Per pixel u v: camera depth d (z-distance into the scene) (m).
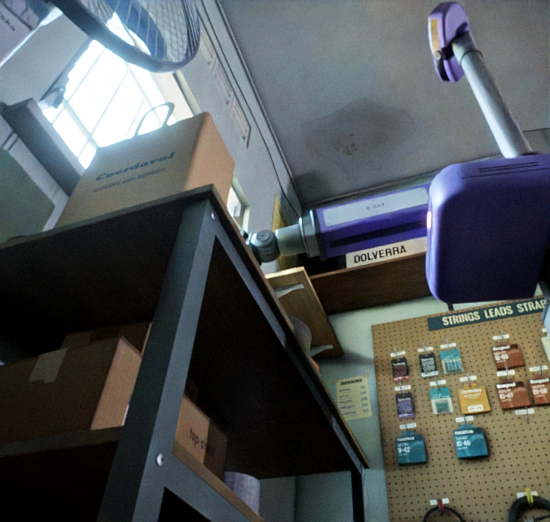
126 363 0.634
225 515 0.539
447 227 0.994
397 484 1.945
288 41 2.608
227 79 2.423
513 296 1.132
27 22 0.616
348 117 2.903
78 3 0.591
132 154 0.883
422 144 3.009
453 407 2.072
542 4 2.429
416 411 2.116
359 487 1.236
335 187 3.263
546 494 1.750
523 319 2.229
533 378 2.038
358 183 3.233
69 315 0.868
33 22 0.625
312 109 2.876
